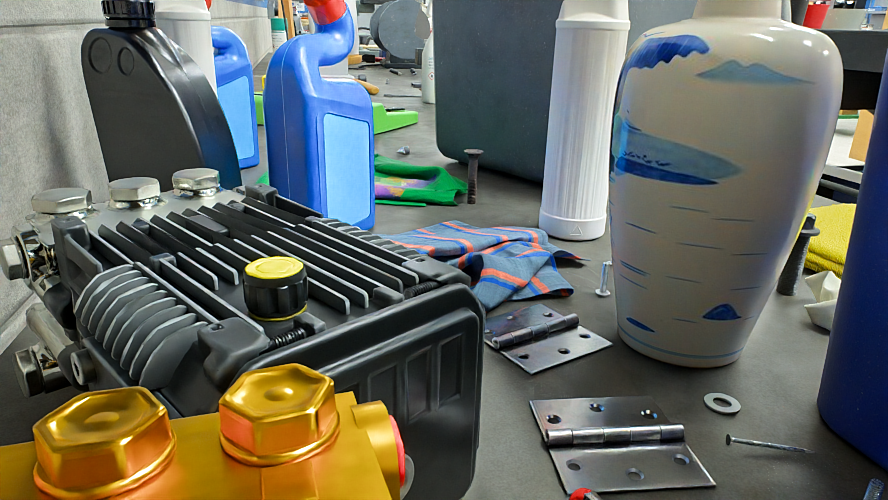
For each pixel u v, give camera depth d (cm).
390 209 73.1
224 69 83.6
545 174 64.3
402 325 22.4
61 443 13.7
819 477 31.2
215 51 86.2
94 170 66.3
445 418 24.9
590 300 50.5
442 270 24.7
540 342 43.2
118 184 35.4
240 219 32.6
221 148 56.8
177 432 16.2
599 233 64.3
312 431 15.2
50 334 33.0
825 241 59.0
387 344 21.7
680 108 34.1
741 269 36.6
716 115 33.2
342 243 27.7
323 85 54.6
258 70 249.4
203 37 62.2
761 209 34.7
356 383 20.9
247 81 87.3
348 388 20.7
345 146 58.5
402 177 86.9
